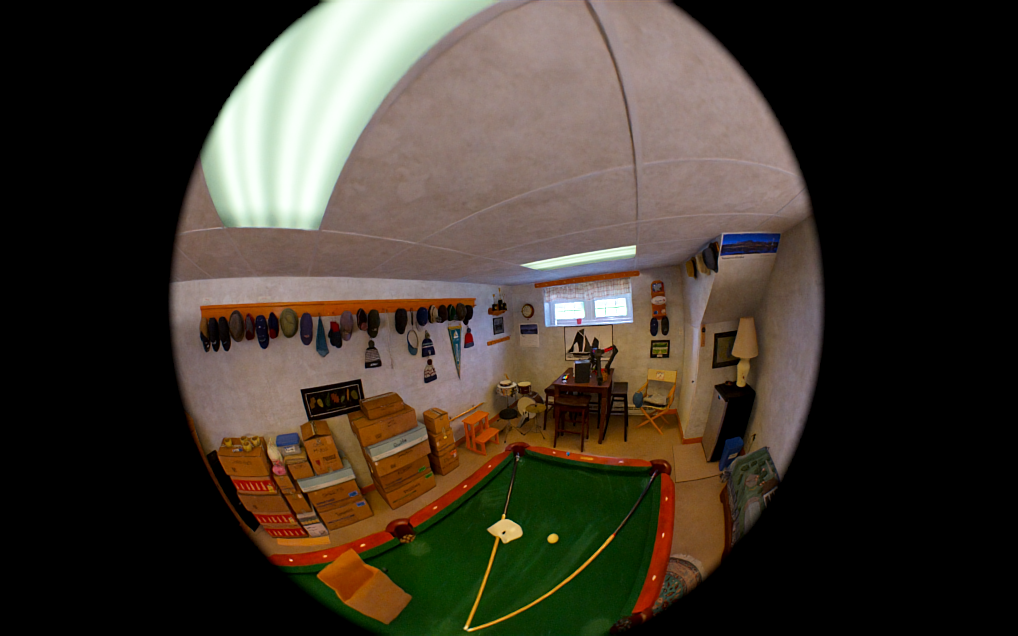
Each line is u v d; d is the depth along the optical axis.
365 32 0.082
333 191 0.499
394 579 0.307
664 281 2.615
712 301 1.362
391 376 2.154
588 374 2.631
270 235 0.544
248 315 0.817
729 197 0.450
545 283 3.885
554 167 0.586
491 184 0.684
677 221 0.898
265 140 0.147
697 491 0.792
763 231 0.531
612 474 1.038
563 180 0.663
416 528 0.694
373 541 0.501
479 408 3.311
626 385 2.599
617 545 0.459
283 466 0.697
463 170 0.583
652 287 2.673
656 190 0.632
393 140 0.389
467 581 0.396
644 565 0.232
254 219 0.369
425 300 2.591
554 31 0.141
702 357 1.613
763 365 0.737
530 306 4.044
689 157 0.365
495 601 0.274
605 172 0.580
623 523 0.580
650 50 0.104
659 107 0.242
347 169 0.428
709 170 0.370
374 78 0.194
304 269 1.201
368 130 0.323
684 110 0.206
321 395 1.433
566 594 0.260
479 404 3.243
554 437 2.581
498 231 1.174
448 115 0.352
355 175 0.472
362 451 1.602
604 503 0.804
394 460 1.560
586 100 0.301
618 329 3.116
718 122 0.159
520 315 4.243
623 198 0.752
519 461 1.428
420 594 0.259
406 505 1.493
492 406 3.590
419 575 0.384
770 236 0.482
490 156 0.527
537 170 0.606
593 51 0.166
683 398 2.093
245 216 0.311
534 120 0.386
